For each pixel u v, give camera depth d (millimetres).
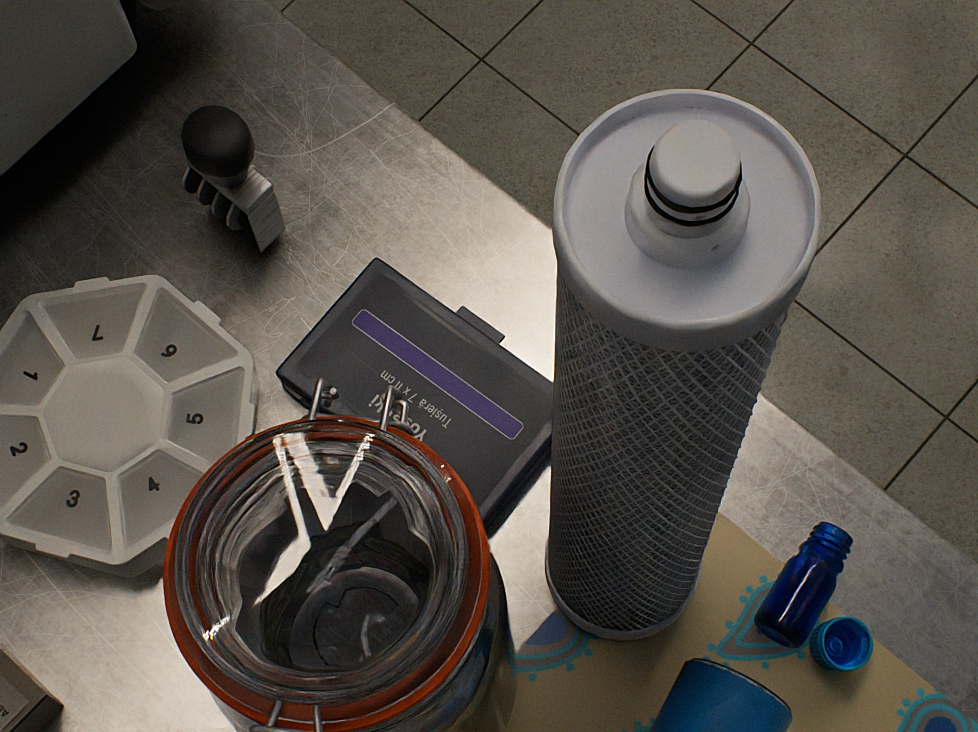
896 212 1779
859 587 729
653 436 485
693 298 413
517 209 796
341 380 750
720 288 414
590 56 1855
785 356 1727
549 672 717
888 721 706
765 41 1855
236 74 826
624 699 713
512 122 1830
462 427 741
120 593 738
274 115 818
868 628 723
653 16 1870
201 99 822
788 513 741
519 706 713
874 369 1719
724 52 1852
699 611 725
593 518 576
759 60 1847
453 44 1865
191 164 755
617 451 504
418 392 747
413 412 744
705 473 527
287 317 781
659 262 416
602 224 421
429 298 763
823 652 696
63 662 728
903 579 729
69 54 761
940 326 1733
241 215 763
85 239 798
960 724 705
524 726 710
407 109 1839
